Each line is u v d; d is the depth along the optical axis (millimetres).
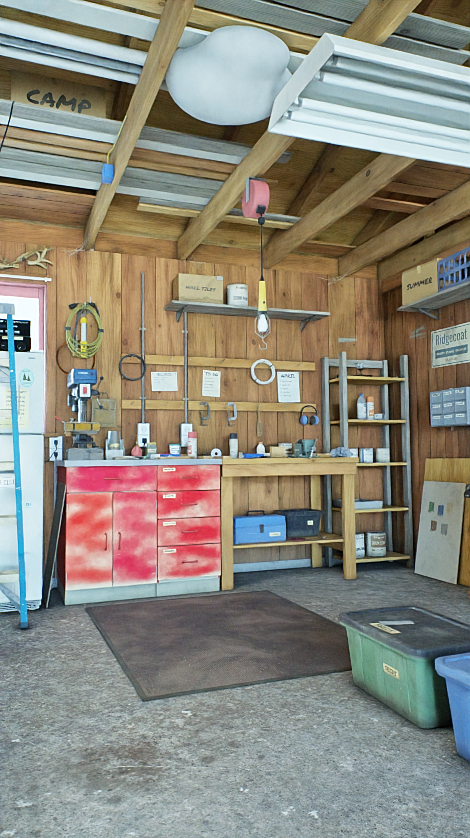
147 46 3580
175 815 1675
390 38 2721
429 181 4123
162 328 4997
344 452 4797
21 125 3386
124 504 4178
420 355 5231
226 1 2491
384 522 5589
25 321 4089
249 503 5163
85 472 4103
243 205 3685
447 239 4946
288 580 4748
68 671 2794
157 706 2390
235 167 3880
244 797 1757
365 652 2488
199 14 2560
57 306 4724
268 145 3415
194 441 4571
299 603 4010
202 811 1692
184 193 4251
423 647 2198
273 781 1840
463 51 2837
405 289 4955
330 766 1925
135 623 3553
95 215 4314
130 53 2828
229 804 1724
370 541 5249
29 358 3928
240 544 4577
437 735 2133
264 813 1680
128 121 3208
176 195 4282
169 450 4956
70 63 2885
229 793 1778
